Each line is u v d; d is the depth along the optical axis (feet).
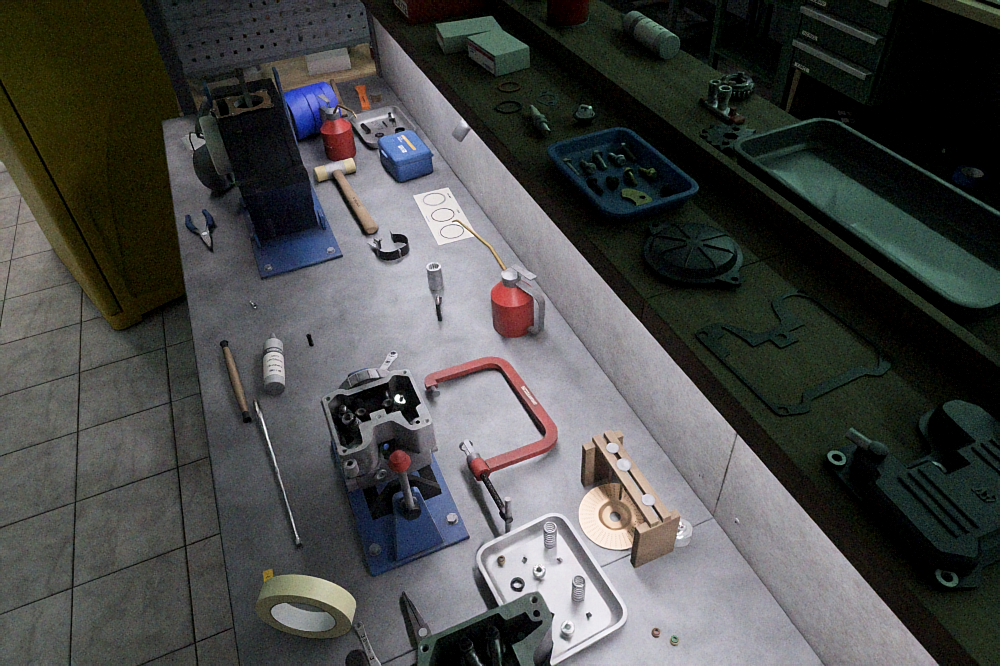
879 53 8.828
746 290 2.020
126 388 8.075
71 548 6.578
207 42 6.409
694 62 3.191
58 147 7.352
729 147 2.572
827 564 2.465
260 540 3.207
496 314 4.030
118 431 7.604
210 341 4.212
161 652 5.818
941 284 1.978
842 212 2.256
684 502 3.242
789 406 1.694
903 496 1.424
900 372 1.762
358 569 3.077
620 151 2.585
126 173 8.004
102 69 7.278
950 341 1.731
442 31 3.405
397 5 3.853
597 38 3.456
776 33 13.410
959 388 1.714
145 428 7.617
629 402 3.661
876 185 2.360
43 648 5.892
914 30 8.702
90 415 7.796
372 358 4.037
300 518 3.281
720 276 2.026
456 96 3.089
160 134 8.050
